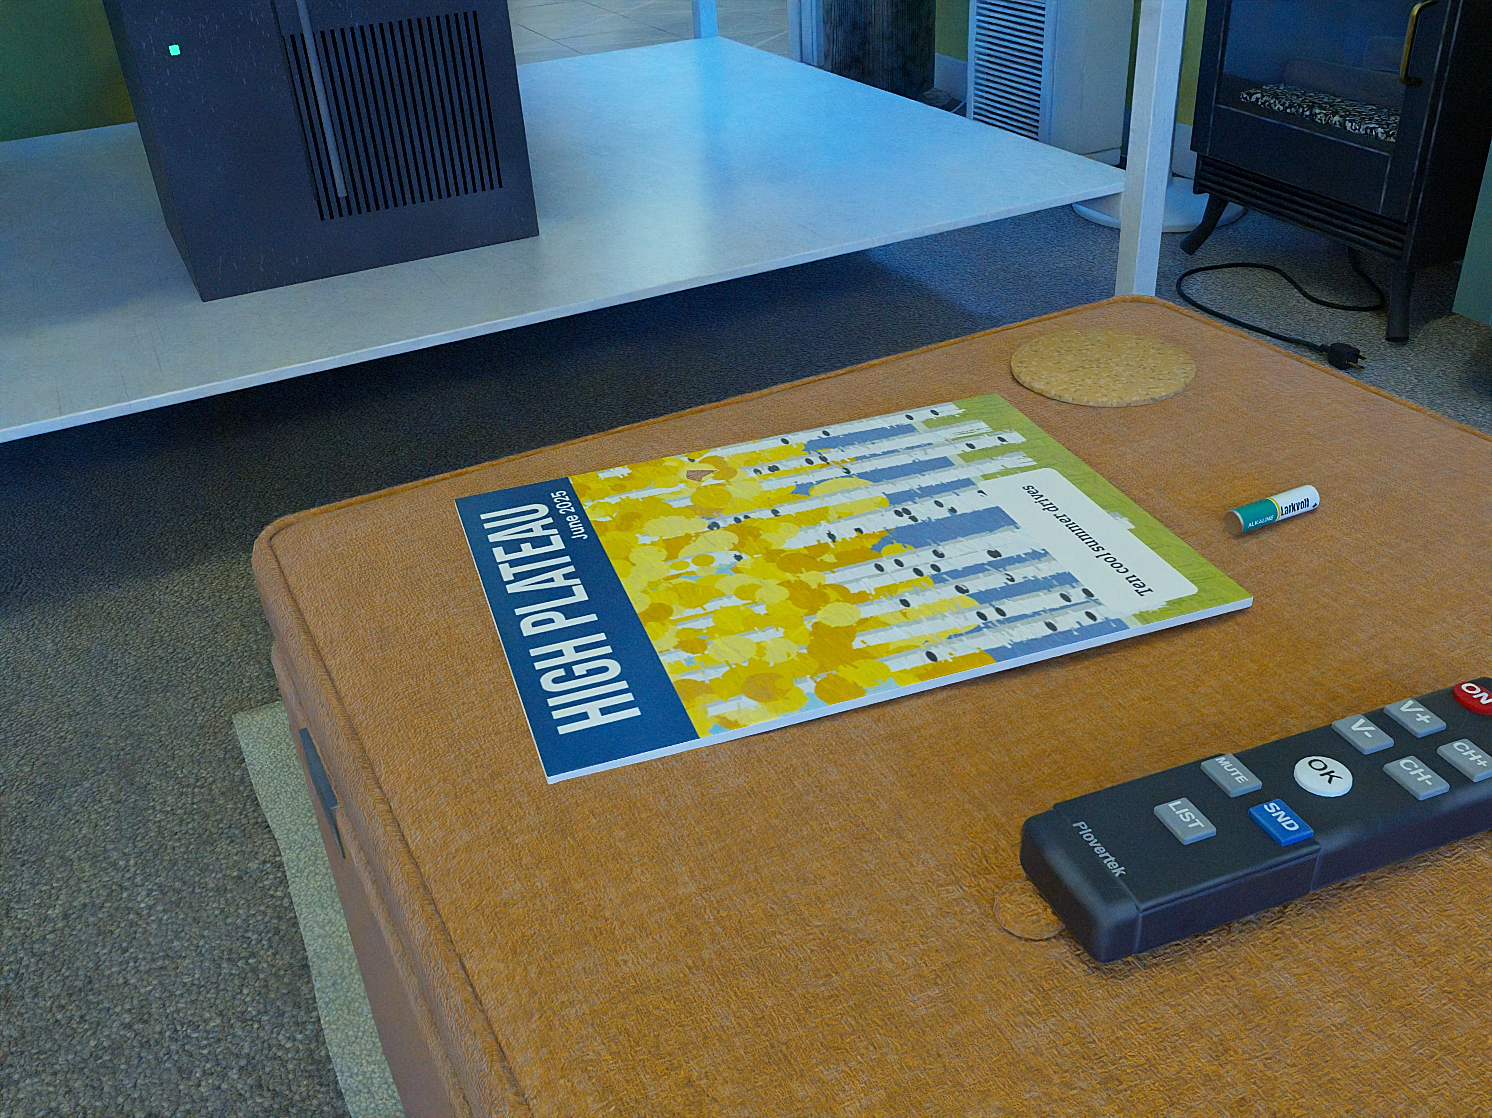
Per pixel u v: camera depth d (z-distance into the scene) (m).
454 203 1.505
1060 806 0.391
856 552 0.548
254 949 0.950
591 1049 0.355
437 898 0.414
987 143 1.816
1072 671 0.490
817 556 0.547
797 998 0.364
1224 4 1.831
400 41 1.403
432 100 1.444
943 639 0.493
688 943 0.382
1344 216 1.750
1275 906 0.389
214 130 1.359
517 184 1.528
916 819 0.424
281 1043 0.879
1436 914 0.382
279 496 1.538
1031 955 0.375
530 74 2.353
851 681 0.473
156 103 1.325
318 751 0.576
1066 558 0.537
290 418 1.720
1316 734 0.413
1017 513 0.569
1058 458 0.611
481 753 0.458
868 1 2.745
